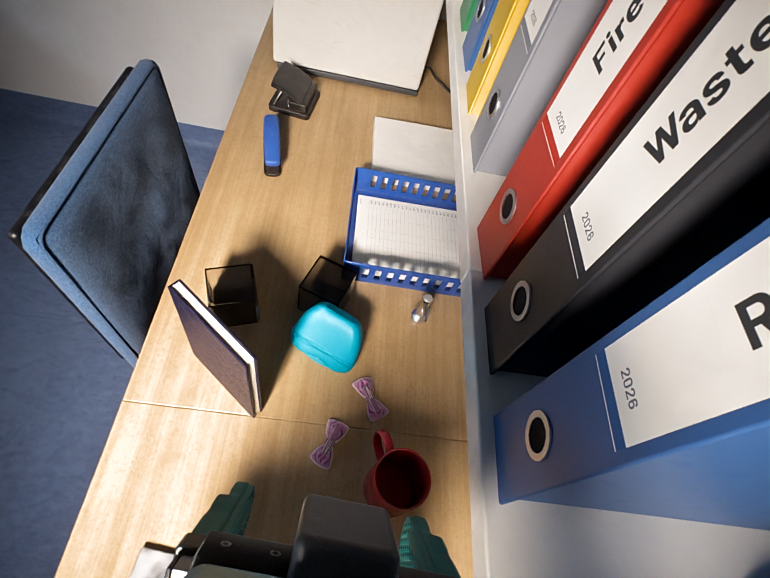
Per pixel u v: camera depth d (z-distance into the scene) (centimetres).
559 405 21.1
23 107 192.2
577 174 25.5
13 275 154.3
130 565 58.5
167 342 75.2
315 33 111.4
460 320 88.3
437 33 145.9
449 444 74.8
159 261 89.5
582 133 22.9
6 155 180.3
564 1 28.5
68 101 188.5
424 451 73.4
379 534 14.1
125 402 69.0
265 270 86.2
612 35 21.3
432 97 126.3
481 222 35.9
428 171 106.3
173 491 63.9
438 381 80.5
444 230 99.0
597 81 22.1
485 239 34.6
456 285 87.1
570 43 30.7
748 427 12.0
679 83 16.5
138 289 81.6
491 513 25.4
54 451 128.8
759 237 12.6
